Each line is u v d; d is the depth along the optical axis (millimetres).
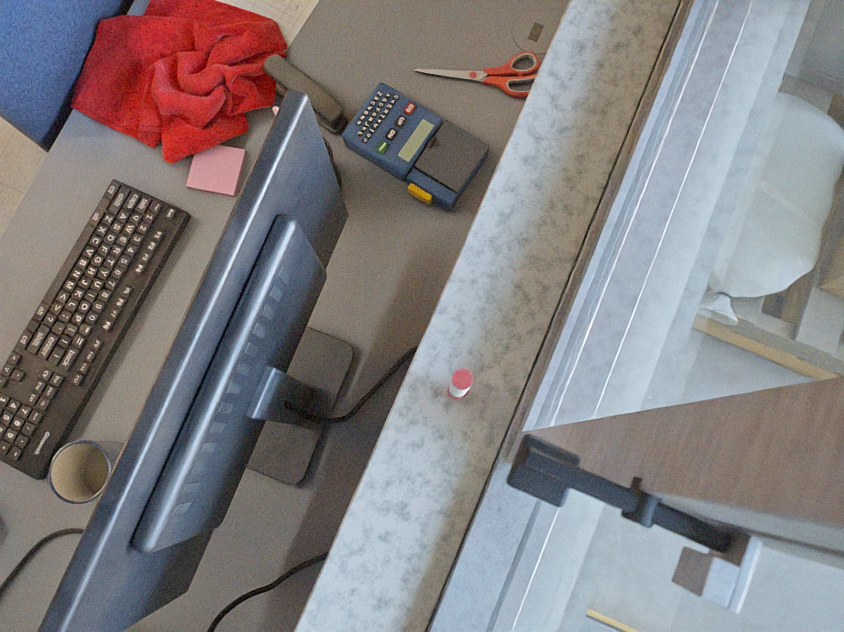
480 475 670
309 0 1126
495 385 687
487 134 1081
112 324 1006
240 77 1070
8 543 972
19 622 952
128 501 574
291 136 627
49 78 1067
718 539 234
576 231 715
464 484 669
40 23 1007
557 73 749
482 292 704
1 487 986
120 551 598
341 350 1007
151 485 611
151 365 1017
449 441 677
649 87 725
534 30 1111
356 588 652
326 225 858
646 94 724
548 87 746
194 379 617
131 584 656
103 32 1106
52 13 1021
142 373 1015
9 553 969
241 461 789
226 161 1065
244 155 1070
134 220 1037
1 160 1866
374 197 1063
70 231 1056
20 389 997
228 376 638
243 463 802
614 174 708
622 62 751
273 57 1045
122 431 1000
